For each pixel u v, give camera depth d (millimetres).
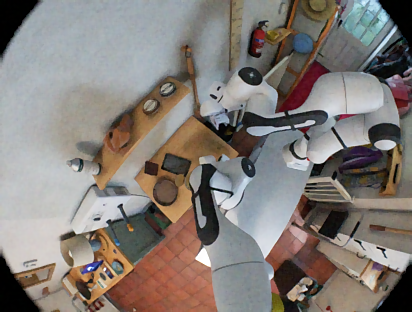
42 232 348
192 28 435
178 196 876
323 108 245
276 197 778
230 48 712
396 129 124
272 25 794
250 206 784
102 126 460
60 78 210
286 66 1243
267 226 744
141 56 388
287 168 808
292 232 1400
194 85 719
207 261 728
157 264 1458
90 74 287
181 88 536
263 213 766
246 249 212
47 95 201
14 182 171
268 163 828
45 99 201
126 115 488
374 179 557
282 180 796
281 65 1066
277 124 339
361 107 181
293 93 1793
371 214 539
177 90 536
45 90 187
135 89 479
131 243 1018
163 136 897
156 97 539
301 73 1240
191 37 473
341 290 738
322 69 1868
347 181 865
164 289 1353
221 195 393
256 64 1183
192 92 800
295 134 850
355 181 757
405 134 344
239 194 412
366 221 552
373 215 513
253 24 652
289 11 746
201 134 952
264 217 760
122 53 325
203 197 314
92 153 492
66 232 547
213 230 241
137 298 1313
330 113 248
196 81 748
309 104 266
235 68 959
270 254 1368
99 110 404
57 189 389
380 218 432
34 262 263
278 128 357
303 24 743
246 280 159
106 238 826
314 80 1825
